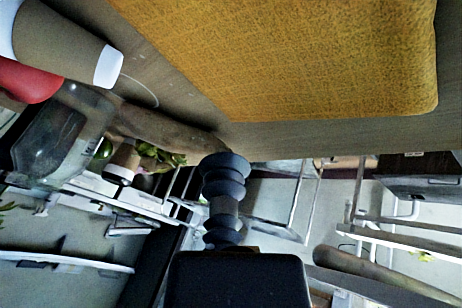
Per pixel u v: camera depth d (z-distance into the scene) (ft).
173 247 8.099
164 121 1.440
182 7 0.711
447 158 4.706
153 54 1.030
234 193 0.387
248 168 0.422
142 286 8.334
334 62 0.717
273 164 7.241
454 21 0.617
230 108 1.121
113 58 0.995
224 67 0.887
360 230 5.114
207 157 0.401
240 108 1.096
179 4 0.704
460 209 5.879
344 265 1.897
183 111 1.408
